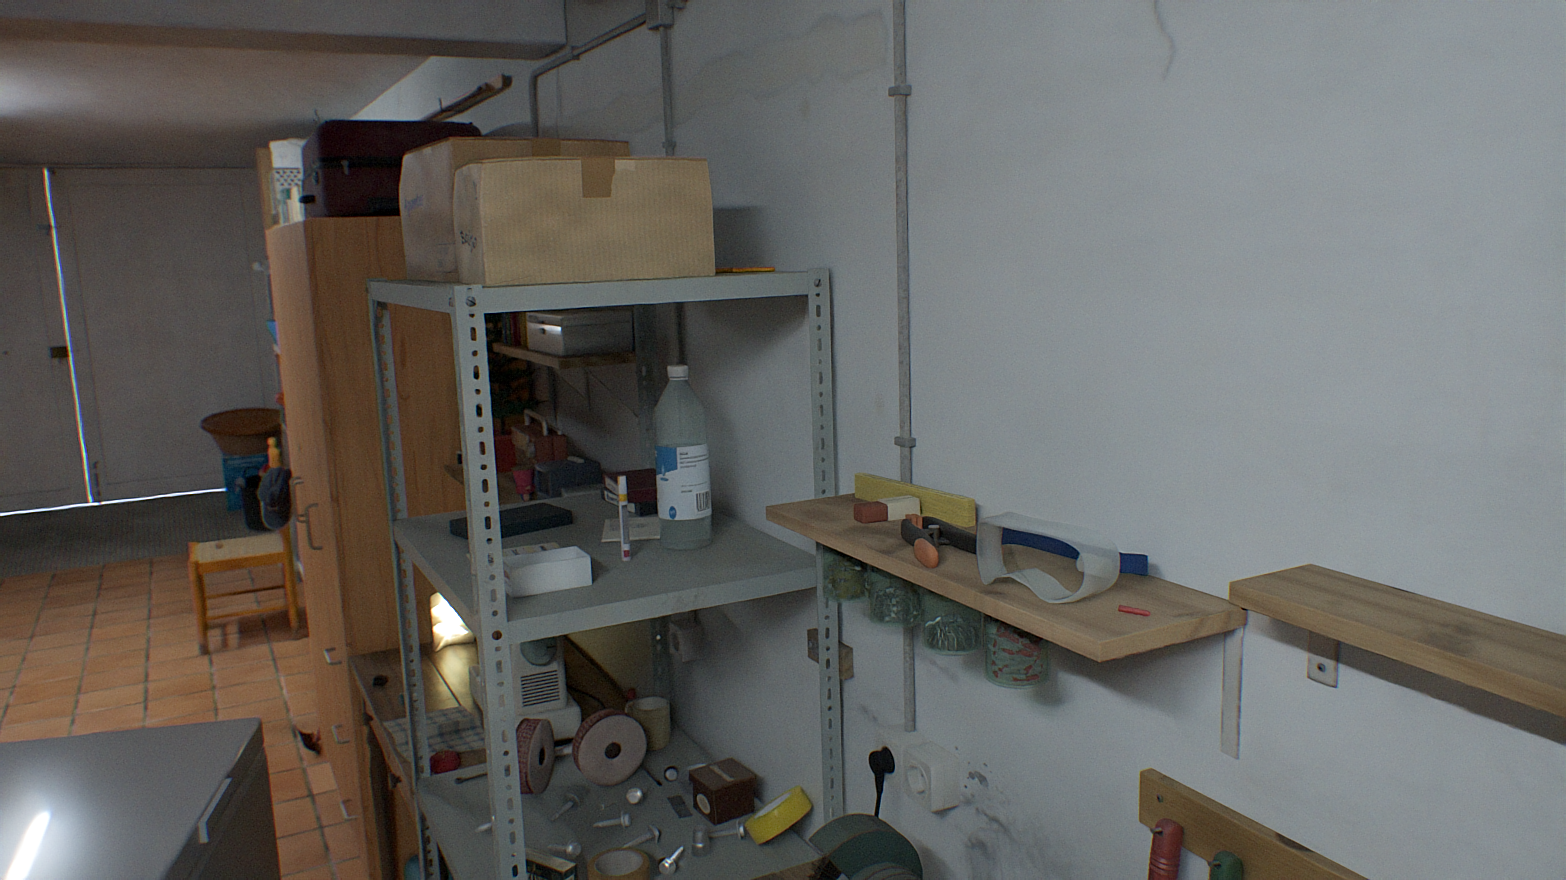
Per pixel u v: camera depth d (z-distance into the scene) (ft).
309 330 10.188
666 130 7.306
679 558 6.119
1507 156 2.837
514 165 5.116
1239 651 3.727
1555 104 2.728
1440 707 3.149
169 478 27.365
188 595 21.140
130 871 6.188
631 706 8.032
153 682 16.819
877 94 5.246
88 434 26.478
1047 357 4.415
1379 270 3.169
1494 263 2.893
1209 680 3.870
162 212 26.597
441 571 6.027
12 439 25.849
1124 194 3.973
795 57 5.862
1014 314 4.560
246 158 25.848
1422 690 3.190
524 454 9.225
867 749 5.976
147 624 19.530
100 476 26.701
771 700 6.948
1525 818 2.974
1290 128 3.368
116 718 15.537
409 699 7.446
